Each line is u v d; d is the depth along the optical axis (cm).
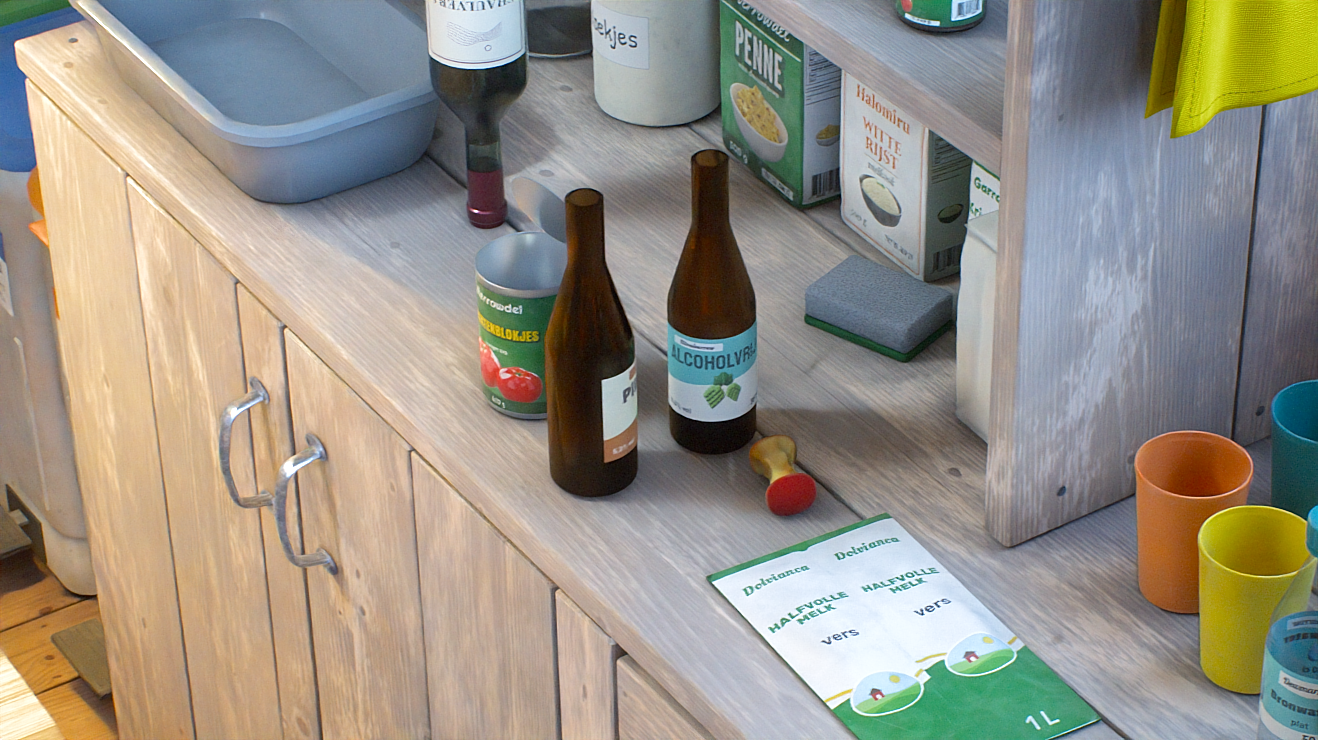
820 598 219.2
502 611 237.3
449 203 263.0
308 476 261.4
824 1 225.7
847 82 252.0
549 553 226.3
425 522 244.1
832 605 218.4
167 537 296.3
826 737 209.8
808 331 247.3
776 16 228.3
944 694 211.9
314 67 280.1
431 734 257.1
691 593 221.9
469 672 246.3
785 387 241.4
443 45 248.7
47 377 350.8
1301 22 204.7
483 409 239.8
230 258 259.1
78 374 302.5
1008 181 210.2
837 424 237.5
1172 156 215.0
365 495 252.5
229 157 261.7
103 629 353.7
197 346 273.1
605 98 272.5
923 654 215.2
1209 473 219.5
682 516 228.9
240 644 288.9
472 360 244.9
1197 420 229.5
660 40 267.0
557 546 226.4
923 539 226.3
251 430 269.4
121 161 272.9
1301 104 219.5
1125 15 206.2
